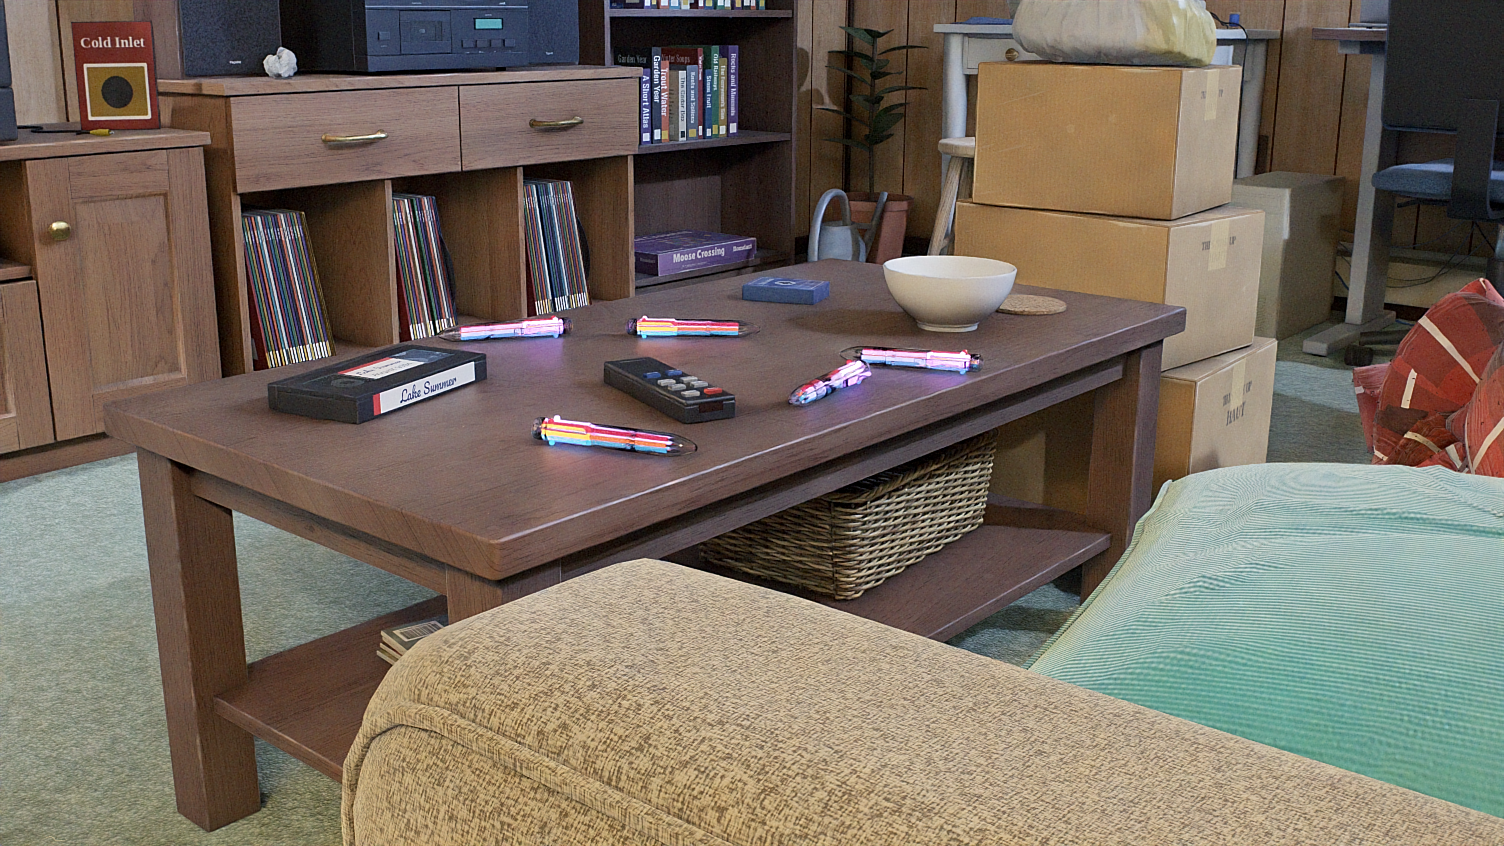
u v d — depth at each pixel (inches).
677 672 14.71
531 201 129.71
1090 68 77.61
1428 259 148.22
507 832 14.10
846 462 53.41
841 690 14.34
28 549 84.17
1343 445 106.86
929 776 12.72
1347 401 119.24
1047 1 79.74
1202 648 20.52
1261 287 138.85
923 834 12.05
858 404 52.57
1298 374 128.19
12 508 91.12
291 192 125.38
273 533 87.28
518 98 124.65
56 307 95.01
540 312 132.83
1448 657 19.60
